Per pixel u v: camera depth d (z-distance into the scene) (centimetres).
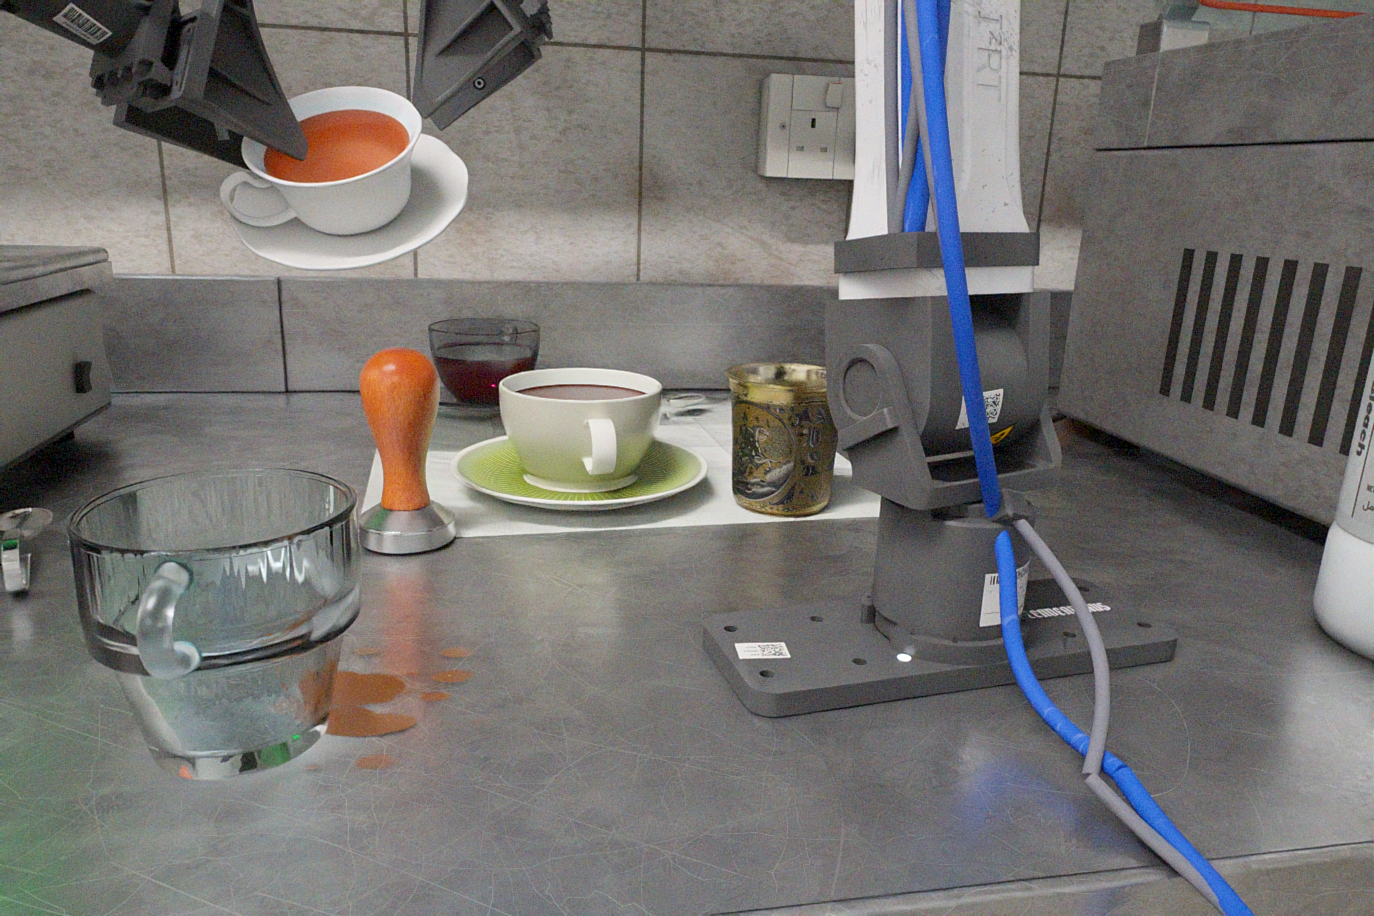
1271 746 35.6
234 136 63.3
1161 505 63.1
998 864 28.8
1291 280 56.6
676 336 90.5
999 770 33.5
